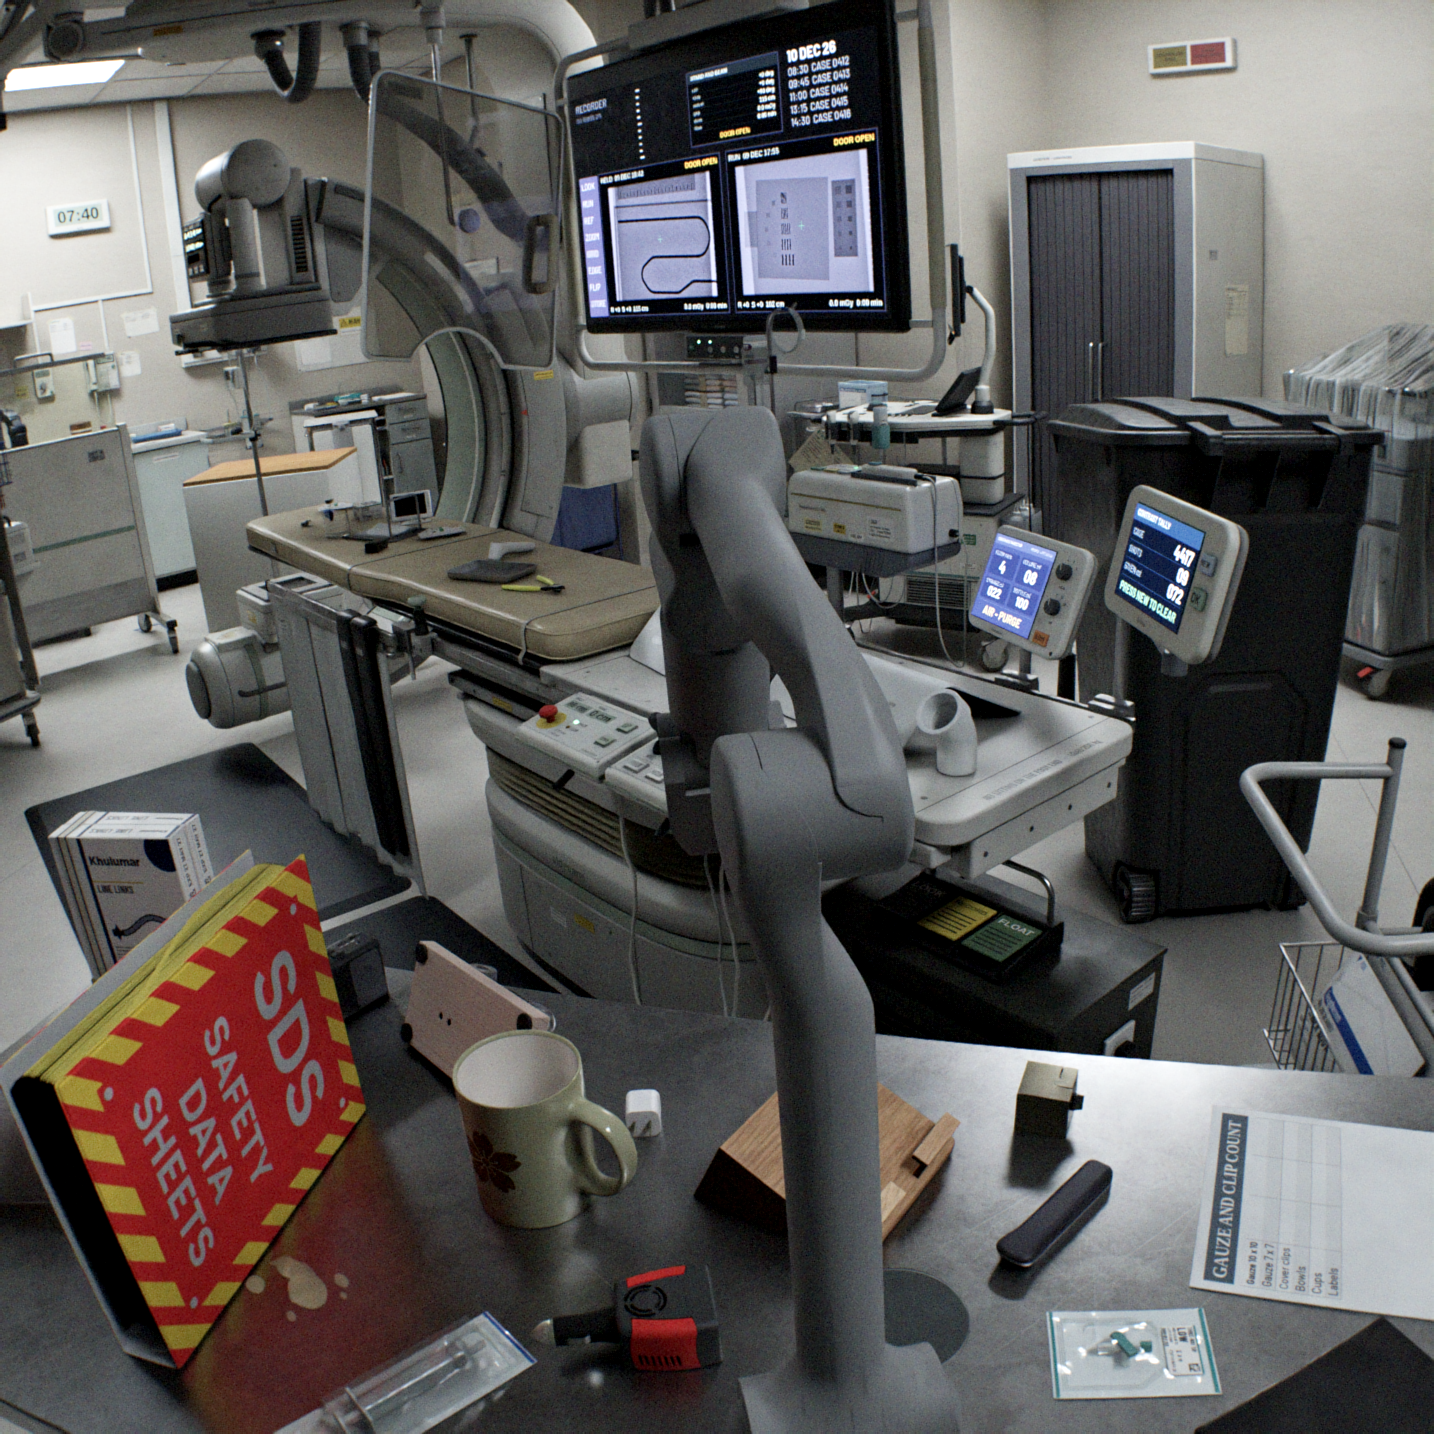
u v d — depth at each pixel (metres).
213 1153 0.790
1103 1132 0.921
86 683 5.242
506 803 2.697
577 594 2.622
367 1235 0.867
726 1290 0.803
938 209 2.618
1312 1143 0.871
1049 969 1.884
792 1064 0.510
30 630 5.328
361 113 7.227
